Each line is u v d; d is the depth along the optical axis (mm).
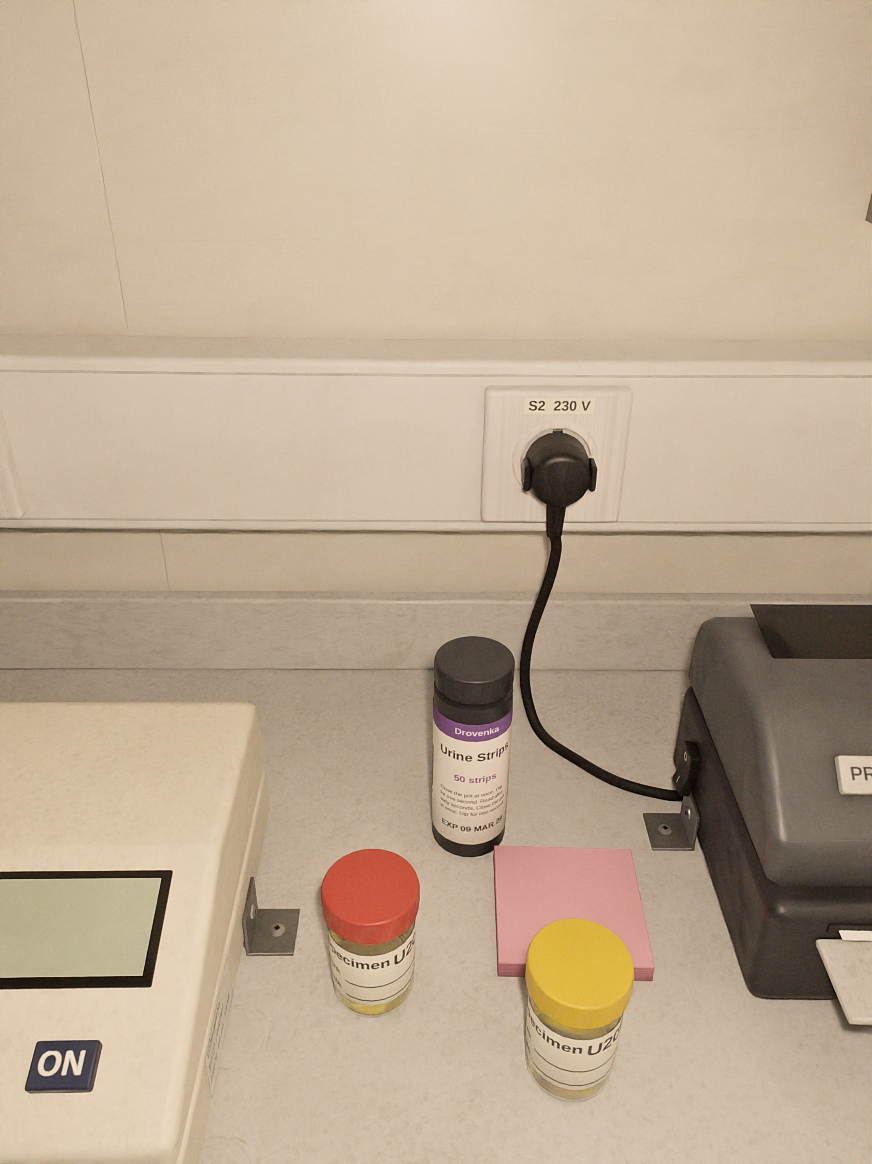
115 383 550
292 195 551
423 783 595
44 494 586
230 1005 448
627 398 545
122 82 522
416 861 542
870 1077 438
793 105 530
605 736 635
